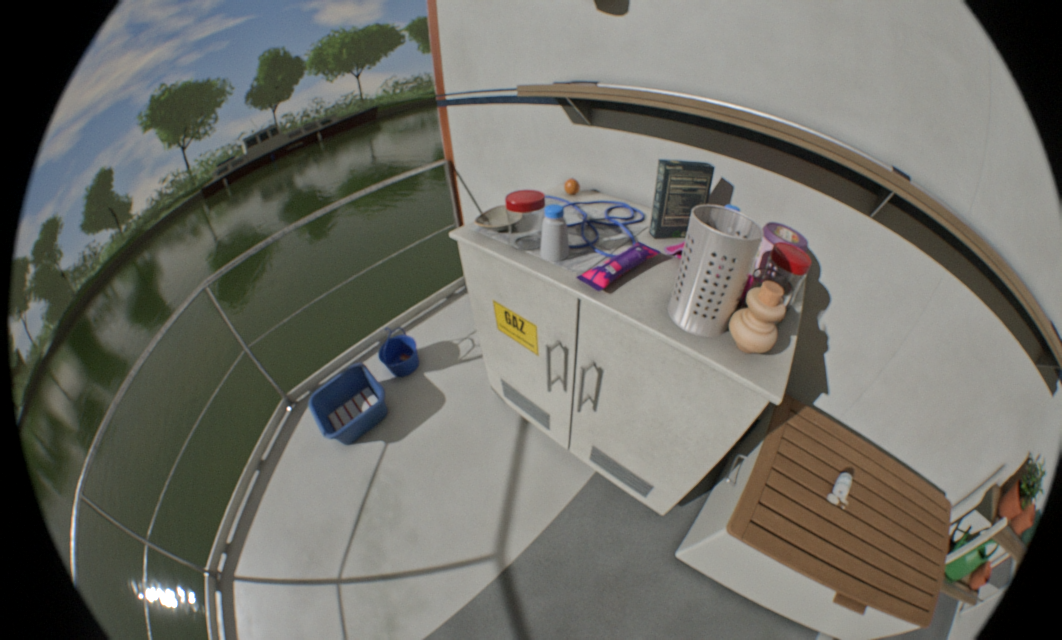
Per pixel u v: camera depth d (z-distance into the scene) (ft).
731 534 1.721
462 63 3.244
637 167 2.748
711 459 1.949
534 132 3.276
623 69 2.215
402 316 5.282
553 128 3.087
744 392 1.503
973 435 0.968
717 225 1.570
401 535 2.923
